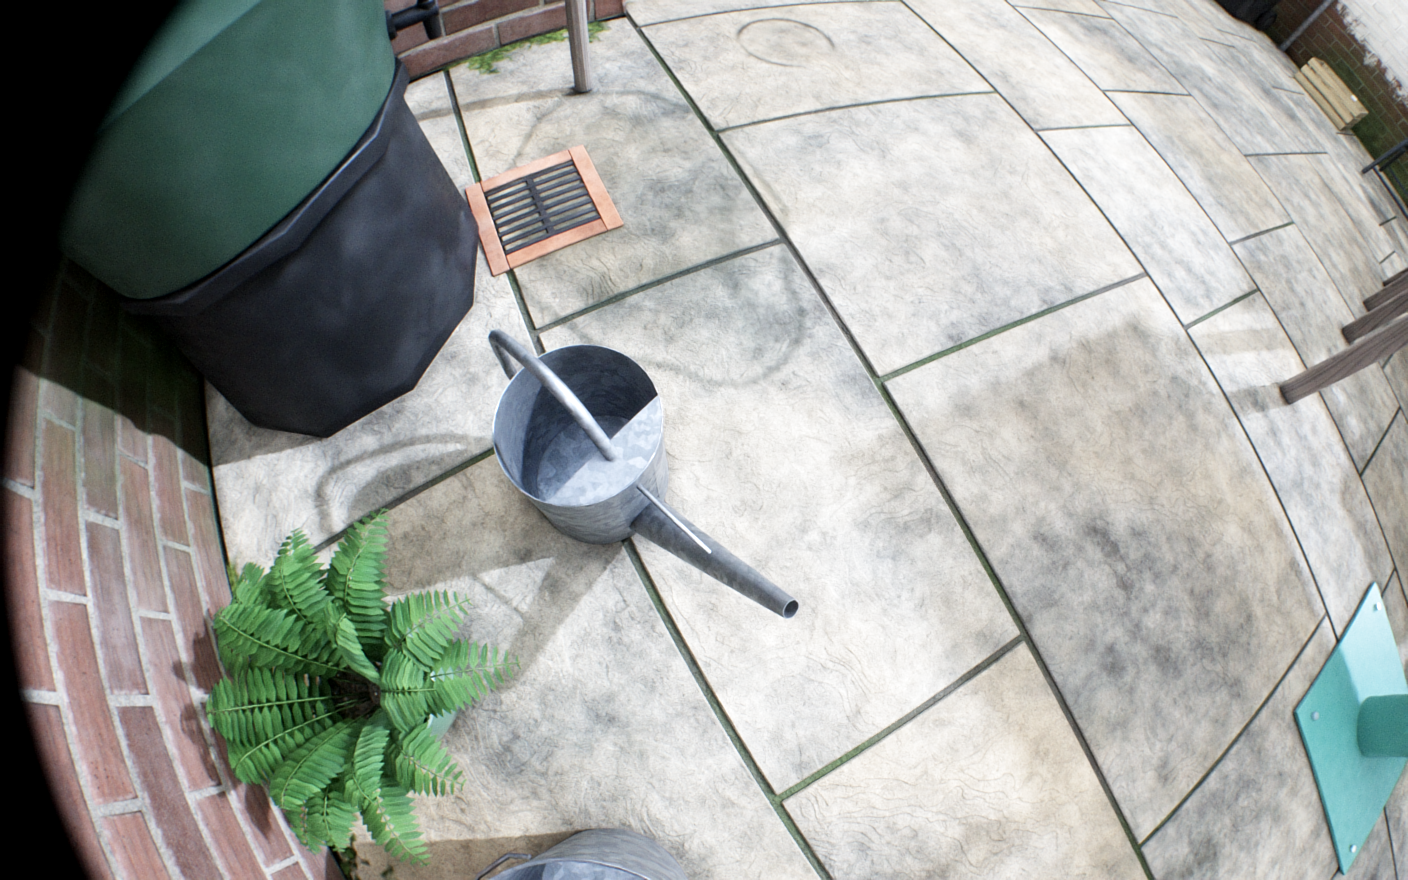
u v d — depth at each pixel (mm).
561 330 788
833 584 795
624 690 695
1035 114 1209
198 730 386
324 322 510
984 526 873
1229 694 921
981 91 1183
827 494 825
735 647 743
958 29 1256
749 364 846
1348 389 1307
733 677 733
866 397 878
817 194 961
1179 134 1405
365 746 381
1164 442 1017
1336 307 1419
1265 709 939
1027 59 1293
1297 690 974
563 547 719
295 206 371
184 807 307
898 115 1076
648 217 870
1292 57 2372
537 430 680
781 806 709
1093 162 1209
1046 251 1065
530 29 898
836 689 760
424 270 622
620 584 727
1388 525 1220
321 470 646
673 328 831
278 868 405
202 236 292
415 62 794
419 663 444
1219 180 1391
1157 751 855
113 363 368
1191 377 1088
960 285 982
